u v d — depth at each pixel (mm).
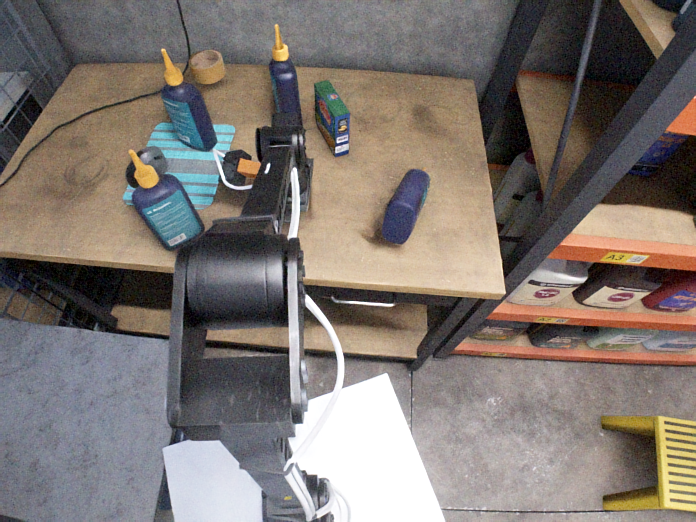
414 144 975
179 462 654
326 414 319
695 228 797
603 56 1015
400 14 982
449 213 872
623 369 1587
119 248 812
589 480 1375
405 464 662
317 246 824
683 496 1084
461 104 1056
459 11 959
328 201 882
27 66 1173
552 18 943
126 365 827
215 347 1612
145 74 1107
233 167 727
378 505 630
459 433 1464
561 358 1509
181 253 257
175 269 249
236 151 737
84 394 792
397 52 1083
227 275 246
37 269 1009
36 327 861
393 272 797
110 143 965
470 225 857
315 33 1050
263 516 467
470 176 927
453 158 954
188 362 243
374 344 1411
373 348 1403
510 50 966
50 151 953
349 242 830
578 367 1592
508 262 900
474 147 975
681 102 441
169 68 763
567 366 1594
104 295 1713
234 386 232
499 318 1160
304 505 338
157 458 737
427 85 1092
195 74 988
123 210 861
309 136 981
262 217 313
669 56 417
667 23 525
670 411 1496
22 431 746
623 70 1043
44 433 747
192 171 917
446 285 785
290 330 239
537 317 1131
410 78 1106
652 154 801
